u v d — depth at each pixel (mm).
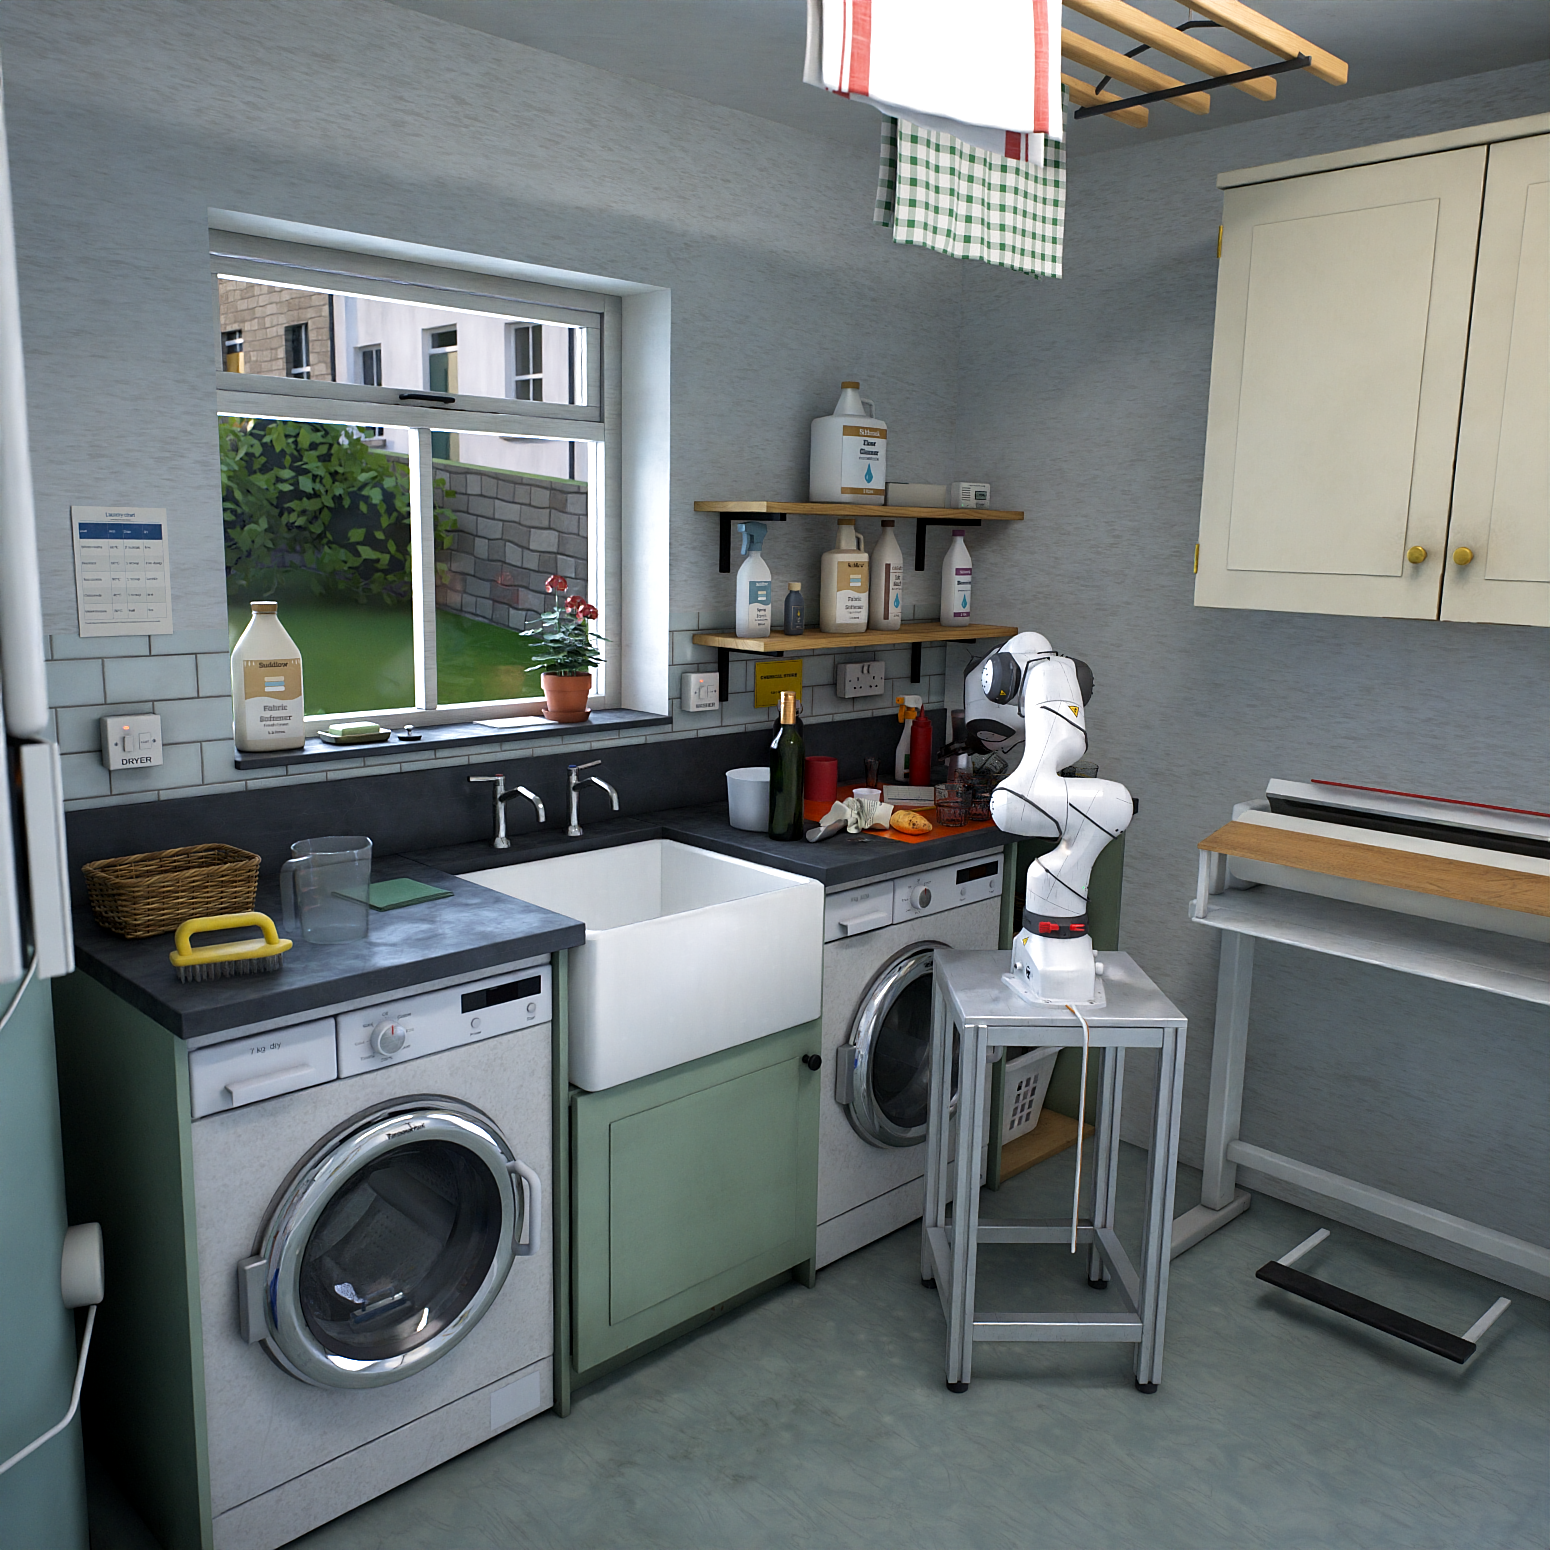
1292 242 2632
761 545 3097
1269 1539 2168
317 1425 2099
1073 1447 2374
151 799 2369
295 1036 1980
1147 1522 2199
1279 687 3145
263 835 2505
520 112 2680
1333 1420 2463
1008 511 3541
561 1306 2384
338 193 2451
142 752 2311
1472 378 2433
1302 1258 3013
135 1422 2131
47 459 2184
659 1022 2398
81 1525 1975
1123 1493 2263
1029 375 3536
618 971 2317
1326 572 2651
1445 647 2878
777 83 2863
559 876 2791
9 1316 1775
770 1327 2708
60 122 2133
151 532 2306
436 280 2789
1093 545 3453
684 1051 2450
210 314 2327
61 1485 1900
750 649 3033
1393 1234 3091
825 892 2712
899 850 2823
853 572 3288
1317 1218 3191
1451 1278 2946
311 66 2388
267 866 2519
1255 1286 2896
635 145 2876
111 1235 2121
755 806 2949
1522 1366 2638
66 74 2130
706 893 2878
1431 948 2637
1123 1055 2781
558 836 2884
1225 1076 3074
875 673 3574
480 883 2661
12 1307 1778
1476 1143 2940
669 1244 2513
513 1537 2137
